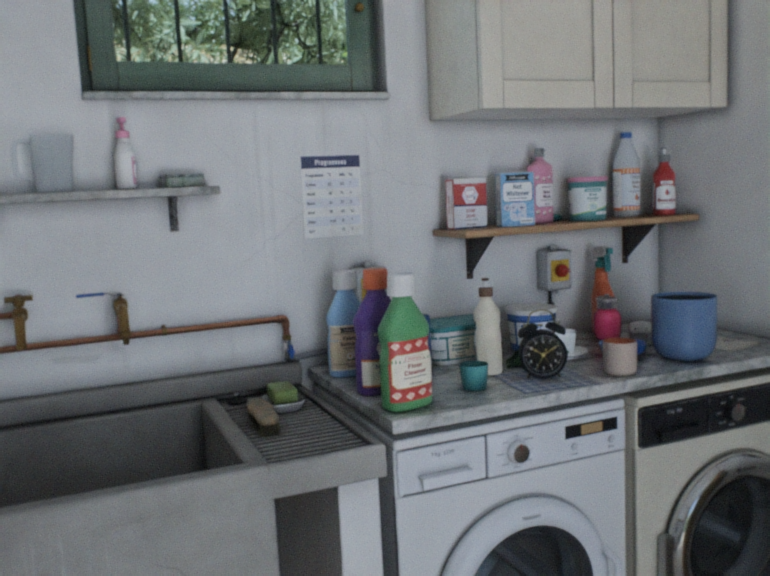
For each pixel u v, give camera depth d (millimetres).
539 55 1979
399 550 1626
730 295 2306
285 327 2061
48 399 1828
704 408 1892
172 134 1927
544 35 1980
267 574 1477
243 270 2030
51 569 1322
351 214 2131
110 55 1891
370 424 1721
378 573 1616
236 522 1443
